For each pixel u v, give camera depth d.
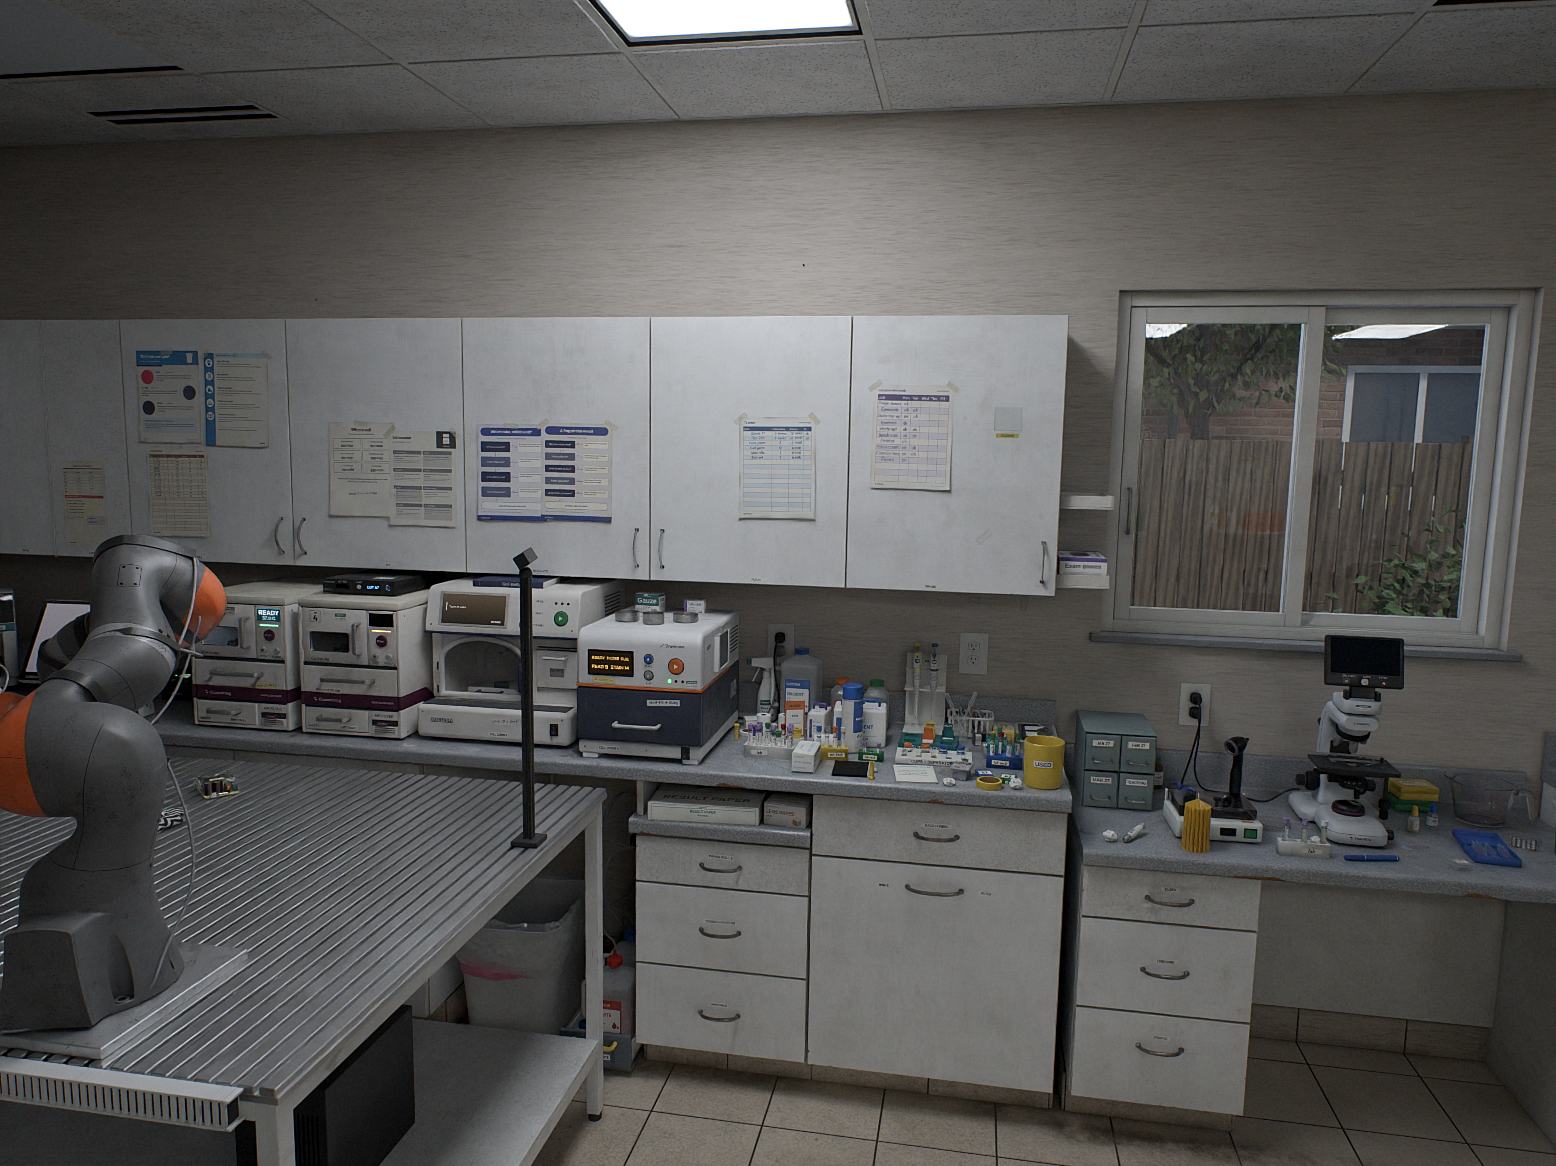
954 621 3.227
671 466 2.992
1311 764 3.070
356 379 3.132
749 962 2.824
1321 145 2.892
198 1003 1.632
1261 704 3.096
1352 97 2.865
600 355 2.990
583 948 3.282
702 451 2.971
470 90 2.942
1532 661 2.953
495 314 3.370
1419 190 2.863
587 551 3.067
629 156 3.233
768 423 2.927
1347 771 2.682
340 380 3.141
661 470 2.999
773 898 2.790
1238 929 2.598
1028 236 3.055
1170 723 3.149
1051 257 3.051
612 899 3.542
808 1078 2.948
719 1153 2.635
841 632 3.294
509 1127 2.363
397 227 3.394
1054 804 2.602
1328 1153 2.677
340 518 3.195
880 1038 2.783
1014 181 3.044
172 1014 1.589
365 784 2.676
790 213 3.168
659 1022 2.892
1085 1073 2.696
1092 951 2.655
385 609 2.941
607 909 3.550
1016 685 3.216
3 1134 2.309
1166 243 2.992
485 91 2.948
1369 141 2.870
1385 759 2.774
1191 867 2.561
